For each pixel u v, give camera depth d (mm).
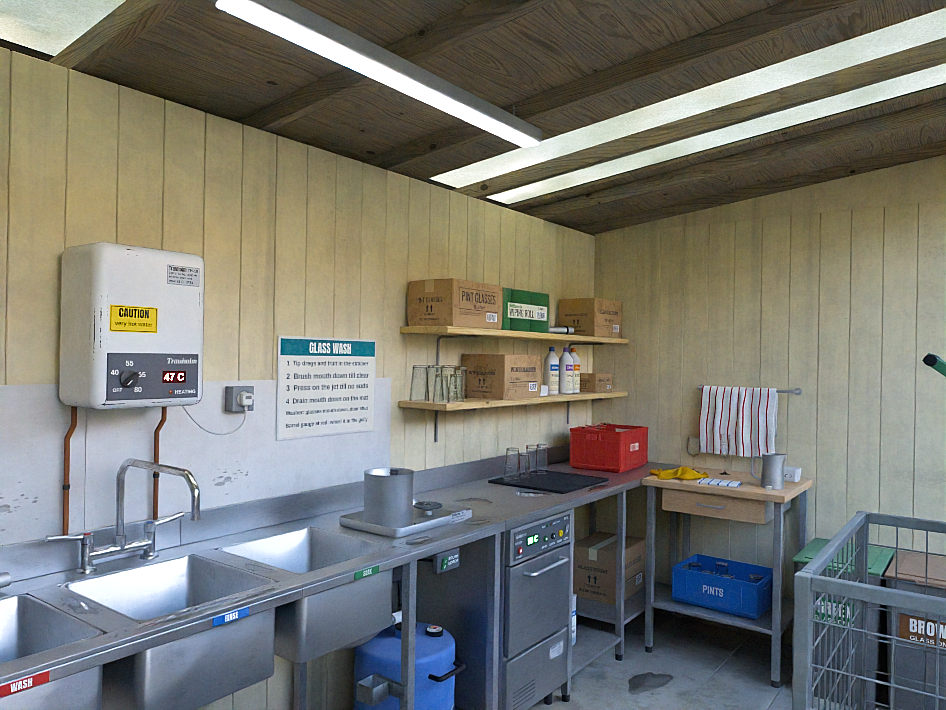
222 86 2337
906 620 3002
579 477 3617
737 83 2676
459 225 3412
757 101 2736
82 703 1508
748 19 2140
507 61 2316
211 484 2354
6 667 1373
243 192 2441
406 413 3127
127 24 1821
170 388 1978
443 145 2840
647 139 3001
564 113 2773
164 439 2219
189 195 2279
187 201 2274
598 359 4513
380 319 2988
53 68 1949
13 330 1879
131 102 2124
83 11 1905
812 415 3766
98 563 2052
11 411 1875
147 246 2170
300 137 2808
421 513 2747
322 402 2725
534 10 1892
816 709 3111
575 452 3971
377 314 2973
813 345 3767
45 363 1943
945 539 3411
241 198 2439
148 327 1928
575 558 3965
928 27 2355
